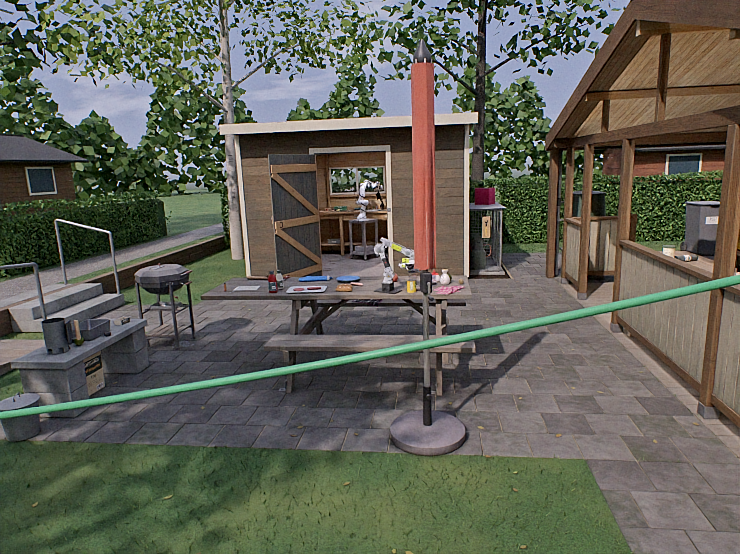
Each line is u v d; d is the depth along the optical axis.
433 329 5.679
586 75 5.521
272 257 8.429
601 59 5.017
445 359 3.839
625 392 3.985
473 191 11.361
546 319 0.349
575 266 6.943
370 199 11.013
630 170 5.015
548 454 3.185
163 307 5.342
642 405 3.772
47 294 6.721
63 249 9.276
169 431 3.635
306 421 3.711
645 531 2.497
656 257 4.290
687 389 4.000
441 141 7.727
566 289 7.230
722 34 4.466
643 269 4.651
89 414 3.943
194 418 3.816
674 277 4.044
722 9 2.896
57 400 3.873
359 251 10.155
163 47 8.541
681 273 3.927
